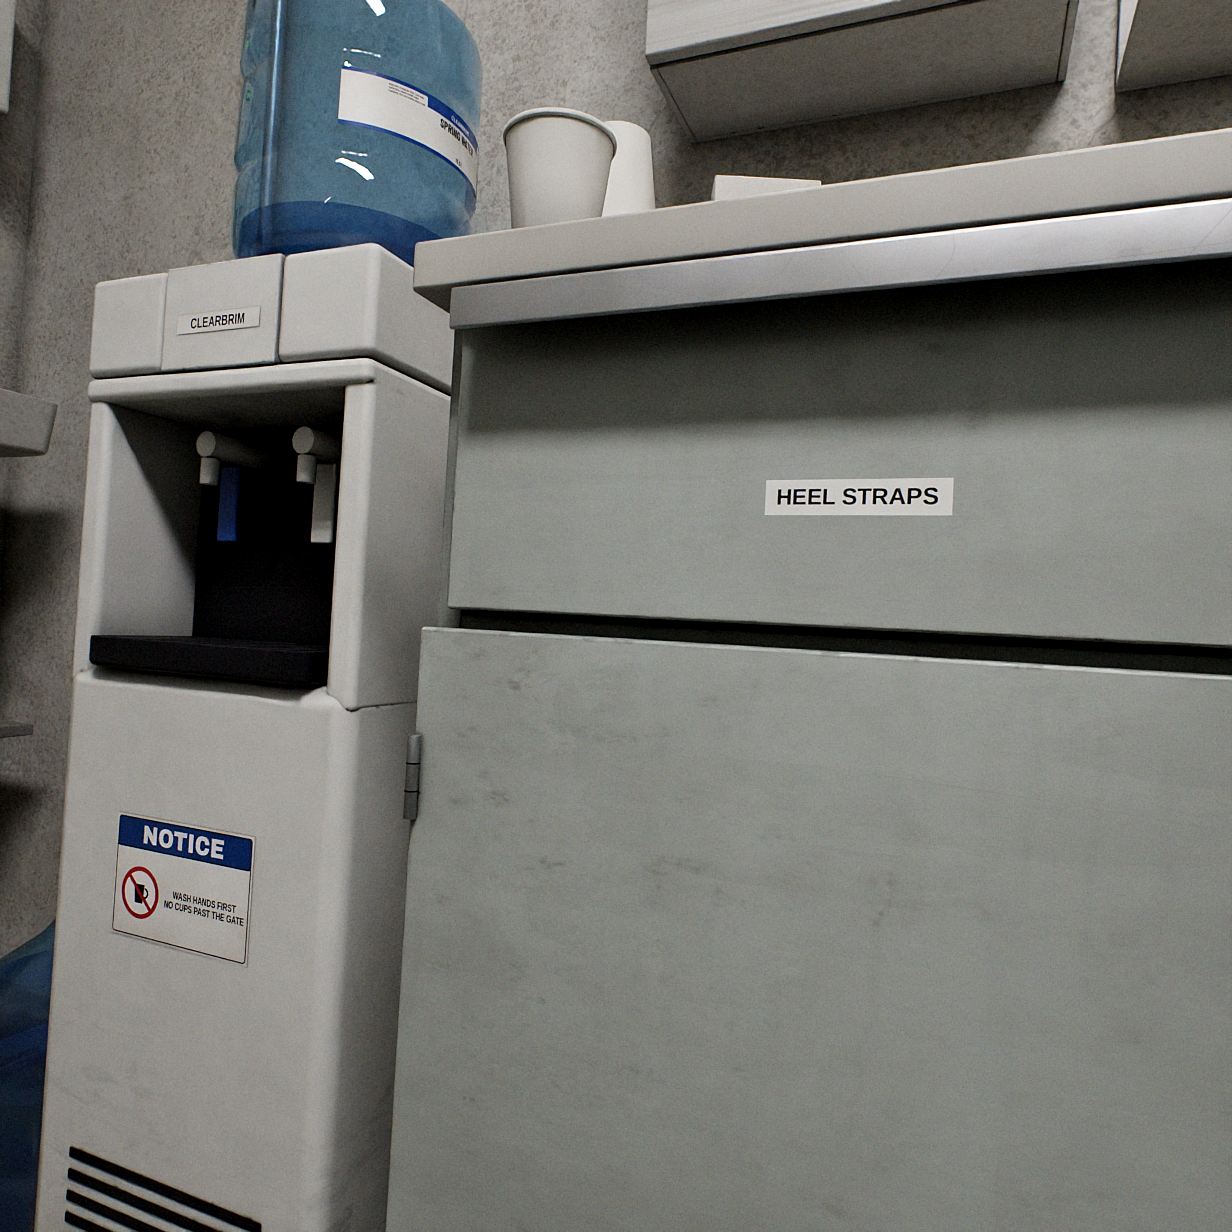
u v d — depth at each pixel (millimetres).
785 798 436
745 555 449
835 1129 420
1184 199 364
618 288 446
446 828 511
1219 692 368
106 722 738
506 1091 488
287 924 655
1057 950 387
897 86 815
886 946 415
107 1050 721
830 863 426
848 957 421
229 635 833
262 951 663
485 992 496
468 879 503
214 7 1213
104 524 762
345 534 655
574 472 489
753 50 776
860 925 420
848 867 423
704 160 926
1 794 1312
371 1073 687
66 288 1305
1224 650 665
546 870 485
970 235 382
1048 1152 385
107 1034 722
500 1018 492
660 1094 454
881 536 424
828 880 426
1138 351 385
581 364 490
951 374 415
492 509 508
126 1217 703
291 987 651
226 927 677
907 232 407
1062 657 409
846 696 427
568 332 494
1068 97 794
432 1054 508
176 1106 689
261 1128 656
